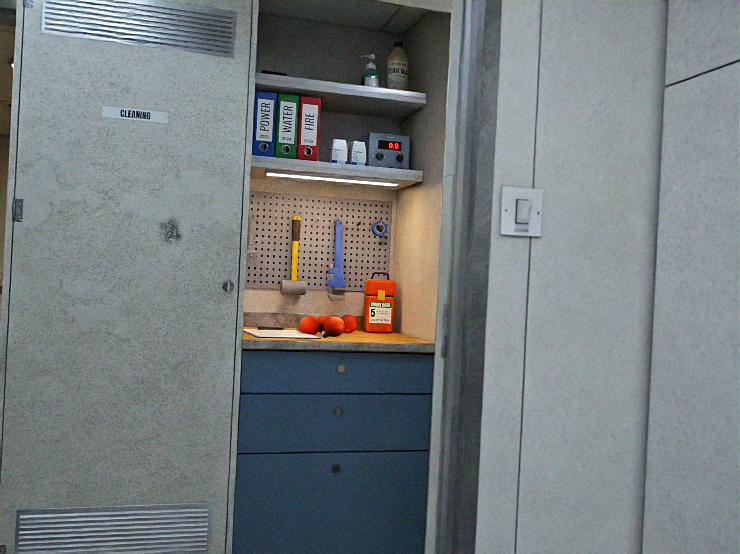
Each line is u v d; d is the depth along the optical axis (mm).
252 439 2398
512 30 1374
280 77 2627
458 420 1380
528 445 1393
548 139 1397
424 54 2827
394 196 3078
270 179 2935
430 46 2764
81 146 2242
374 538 2517
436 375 1511
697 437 1310
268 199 2926
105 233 2264
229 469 2385
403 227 2976
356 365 2492
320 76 2986
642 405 1461
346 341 2467
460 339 1379
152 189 2301
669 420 1384
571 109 1410
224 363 2368
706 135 1325
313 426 2454
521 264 1385
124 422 2286
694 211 1345
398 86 2851
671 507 1367
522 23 1379
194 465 2346
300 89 2660
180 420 2332
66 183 2232
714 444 1269
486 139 1358
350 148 2776
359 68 3031
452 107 1499
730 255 1254
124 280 2281
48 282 2221
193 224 2336
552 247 1402
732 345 1240
